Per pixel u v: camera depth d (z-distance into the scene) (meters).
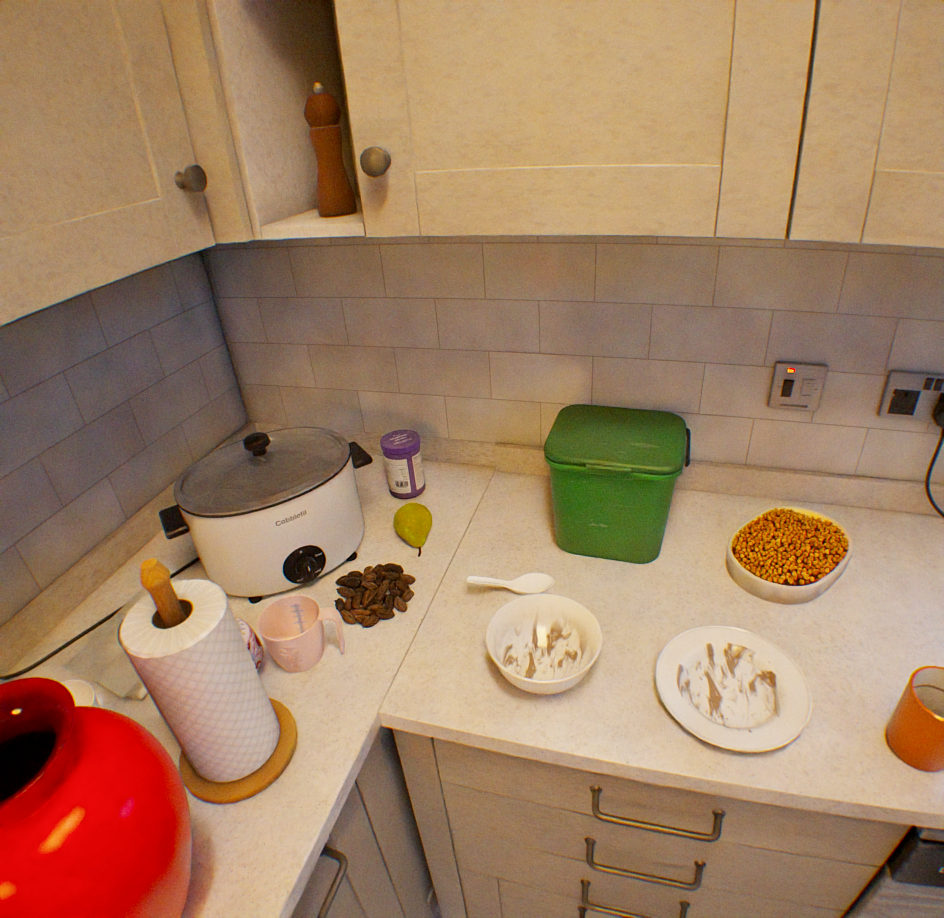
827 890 0.752
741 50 0.525
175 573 1.012
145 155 0.657
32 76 0.509
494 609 0.908
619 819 0.715
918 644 0.786
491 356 1.125
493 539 1.054
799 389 0.986
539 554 1.012
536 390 1.137
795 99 0.533
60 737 0.410
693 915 0.883
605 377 1.084
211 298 1.218
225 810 0.652
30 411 0.856
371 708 0.766
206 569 0.939
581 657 0.794
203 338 1.209
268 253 1.137
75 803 0.405
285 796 0.665
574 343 1.067
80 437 0.949
